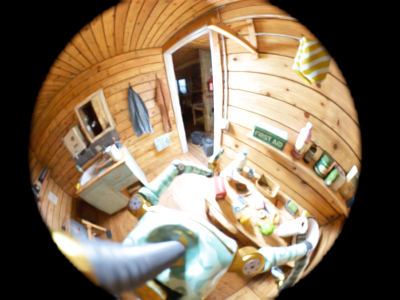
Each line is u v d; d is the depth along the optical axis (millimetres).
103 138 937
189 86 3440
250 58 316
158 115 1389
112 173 825
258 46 219
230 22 171
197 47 1177
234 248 122
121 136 1144
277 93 331
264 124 447
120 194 1001
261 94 428
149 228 149
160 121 1464
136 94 946
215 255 103
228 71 503
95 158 924
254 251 106
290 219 338
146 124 1230
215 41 361
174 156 2034
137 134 1251
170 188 1500
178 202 1301
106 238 646
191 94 4100
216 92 684
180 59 1826
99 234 644
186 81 3567
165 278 56
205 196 662
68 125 437
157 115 1378
